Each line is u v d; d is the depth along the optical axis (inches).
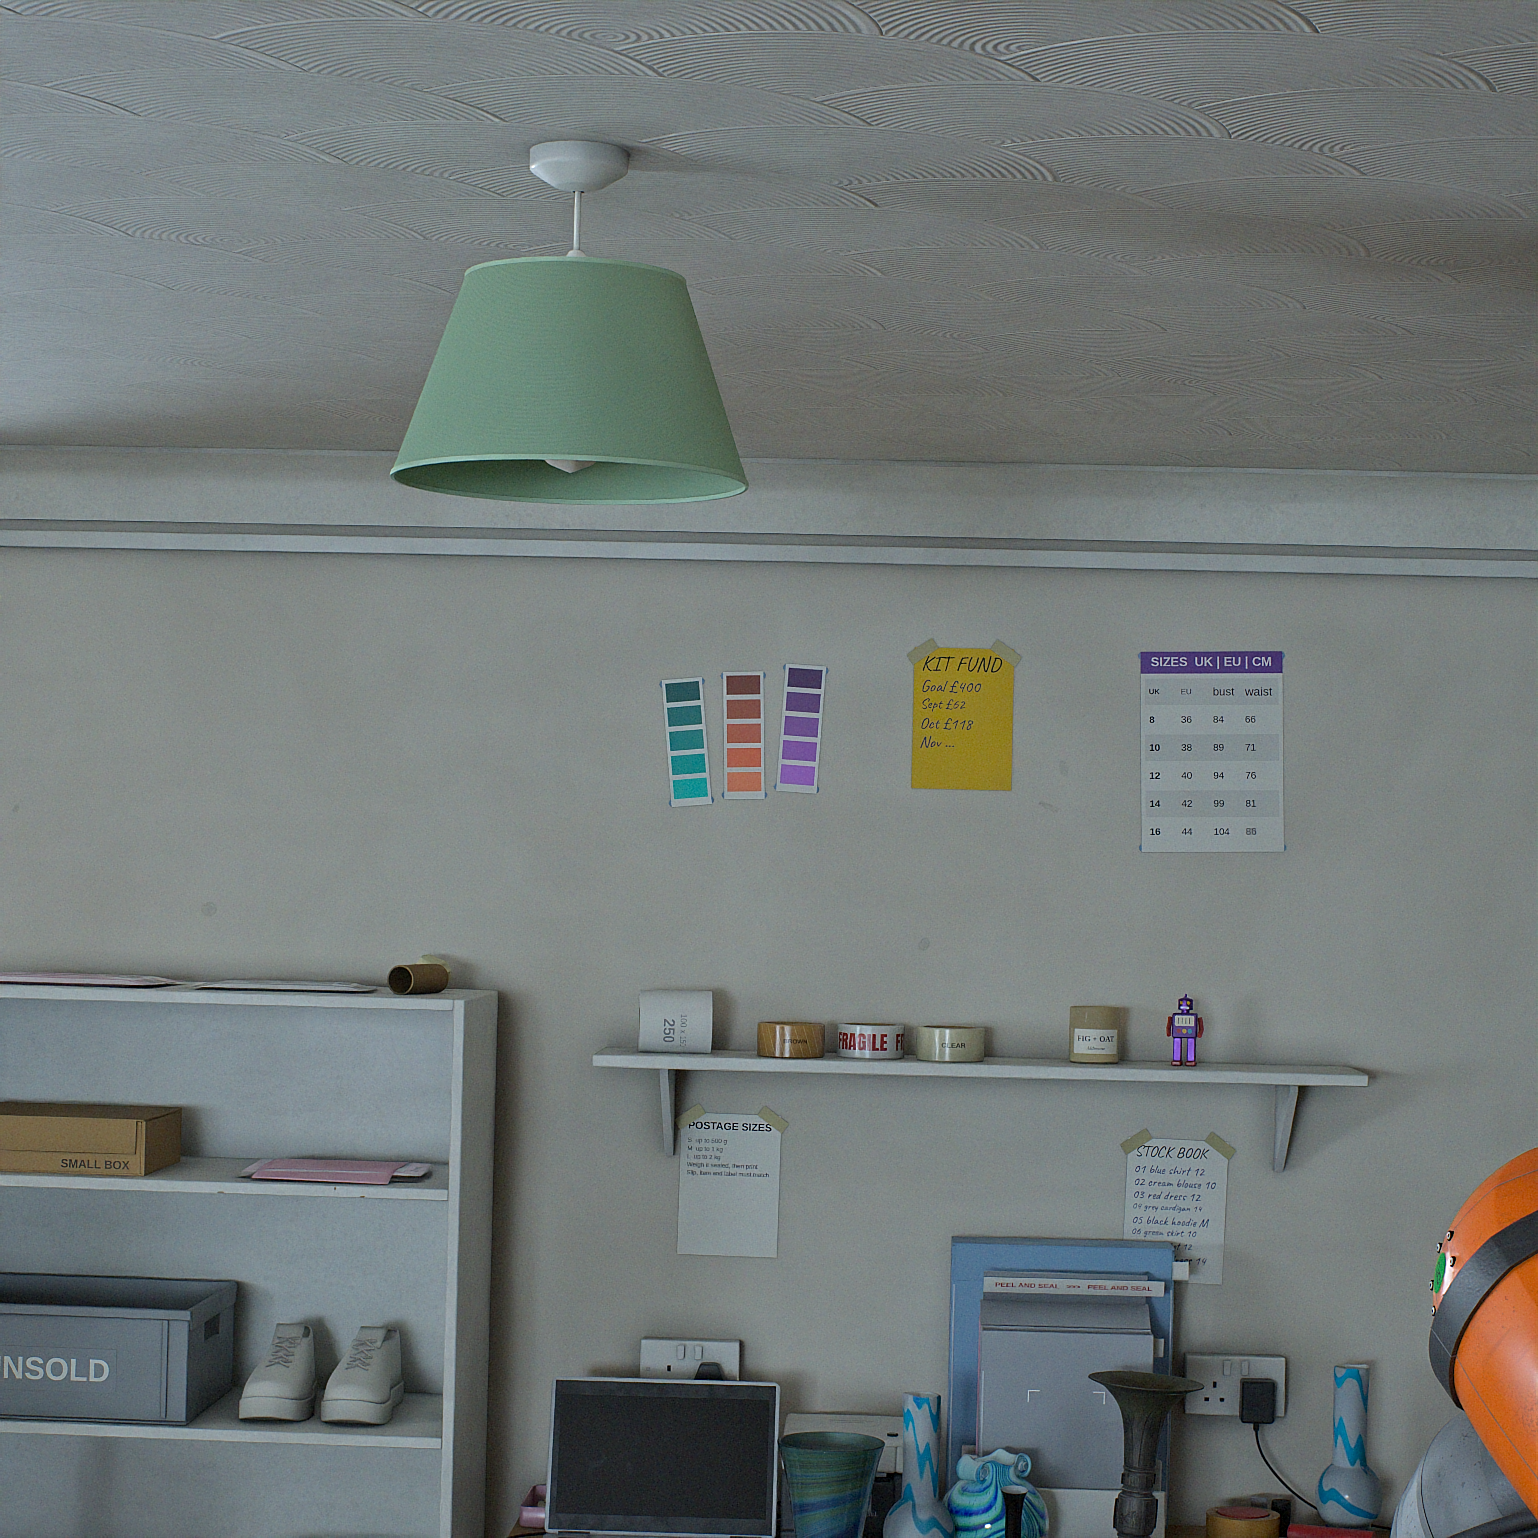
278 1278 179.35
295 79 93.36
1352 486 177.02
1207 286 122.43
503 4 84.69
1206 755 179.00
